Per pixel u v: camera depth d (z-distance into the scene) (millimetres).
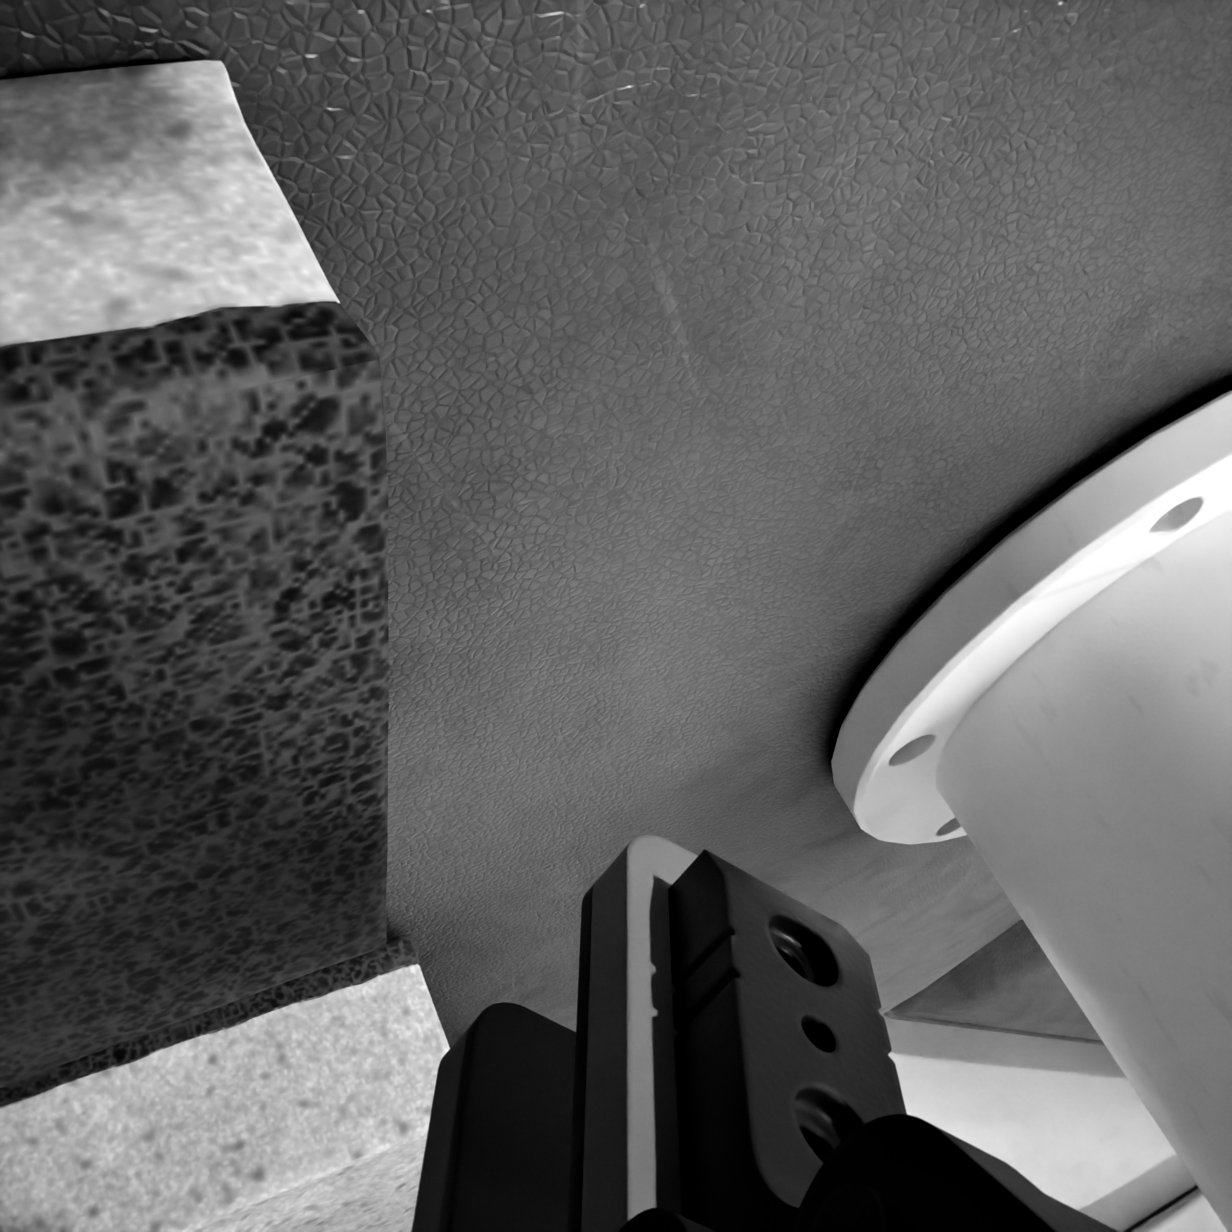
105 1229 165
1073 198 129
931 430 153
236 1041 182
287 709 80
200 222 67
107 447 59
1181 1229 548
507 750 168
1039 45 110
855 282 124
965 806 213
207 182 69
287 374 61
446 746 161
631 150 99
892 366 139
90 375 58
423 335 104
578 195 100
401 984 192
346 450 65
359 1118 179
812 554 164
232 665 74
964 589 183
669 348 120
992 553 181
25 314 60
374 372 63
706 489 141
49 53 74
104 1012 100
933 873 320
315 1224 193
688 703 183
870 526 165
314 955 110
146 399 59
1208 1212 568
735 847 240
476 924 212
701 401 128
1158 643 180
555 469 126
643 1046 85
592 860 213
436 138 90
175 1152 172
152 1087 177
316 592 73
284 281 65
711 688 182
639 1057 84
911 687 191
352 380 62
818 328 127
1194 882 173
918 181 117
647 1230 68
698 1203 75
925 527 172
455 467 119
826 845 263
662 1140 79
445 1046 188
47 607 64
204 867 90
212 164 70
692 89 97
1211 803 172
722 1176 74
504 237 100
